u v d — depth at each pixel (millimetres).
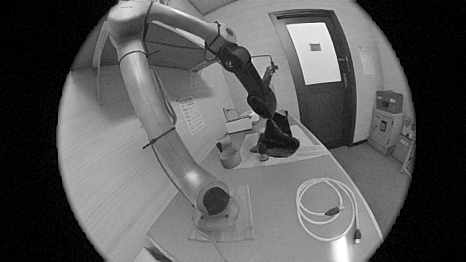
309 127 1192
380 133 557
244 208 209
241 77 263
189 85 538
